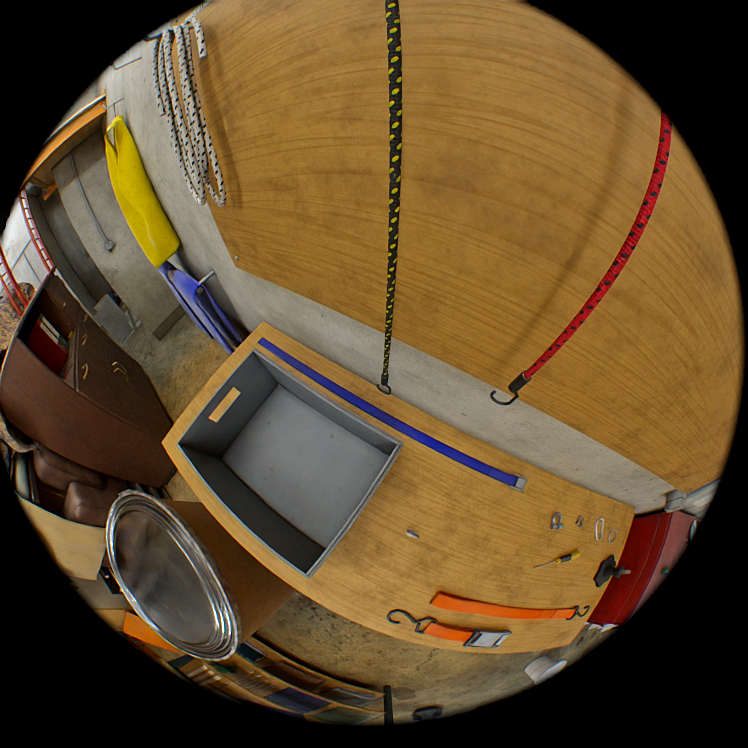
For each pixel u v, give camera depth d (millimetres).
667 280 62
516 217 135
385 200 191
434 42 50
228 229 383
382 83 97
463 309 238
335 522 396
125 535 241
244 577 337
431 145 128
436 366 372
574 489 364
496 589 260
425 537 371
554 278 148
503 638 138
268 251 367
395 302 294
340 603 280
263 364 501
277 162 207
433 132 118
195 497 1044
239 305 769
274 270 405
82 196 477
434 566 327
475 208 151
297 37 62
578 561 229
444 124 109
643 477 181
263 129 172
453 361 314
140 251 1272
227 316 1051
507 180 118
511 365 251
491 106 79
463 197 150
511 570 283
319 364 626
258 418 534
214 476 347
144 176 396
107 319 1548
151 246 589
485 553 327
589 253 112
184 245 677
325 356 630
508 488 409
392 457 336
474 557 326
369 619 252
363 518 405
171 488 1049
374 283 289
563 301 155
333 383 591
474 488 423
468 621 216
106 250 946
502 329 224
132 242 1158
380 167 165
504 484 417
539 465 413
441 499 418
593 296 101
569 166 79
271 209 279
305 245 304
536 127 73
